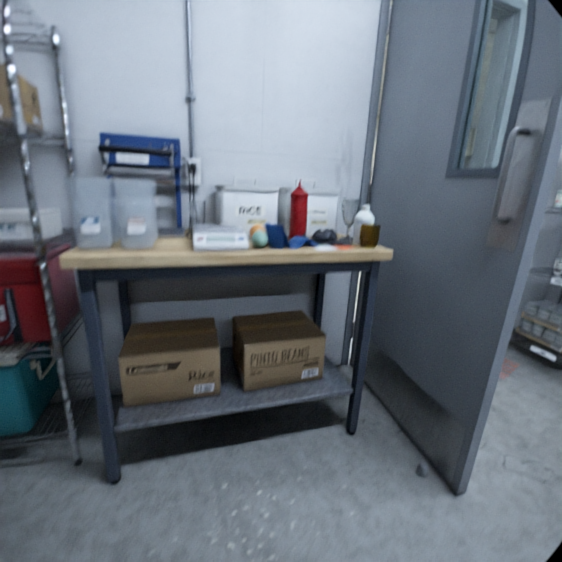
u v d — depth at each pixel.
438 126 1.183
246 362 1.265
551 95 0.787
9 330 1.017
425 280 1.275
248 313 1.707
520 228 0.880
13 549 0.898
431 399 1.252
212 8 1.271
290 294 1.748
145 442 1.324
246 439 1.365
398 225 1.447
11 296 1.019
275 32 1.361
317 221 1.381
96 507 1.047
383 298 1.586
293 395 1.295
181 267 0.991
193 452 1.285
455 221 1.113
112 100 1.262
